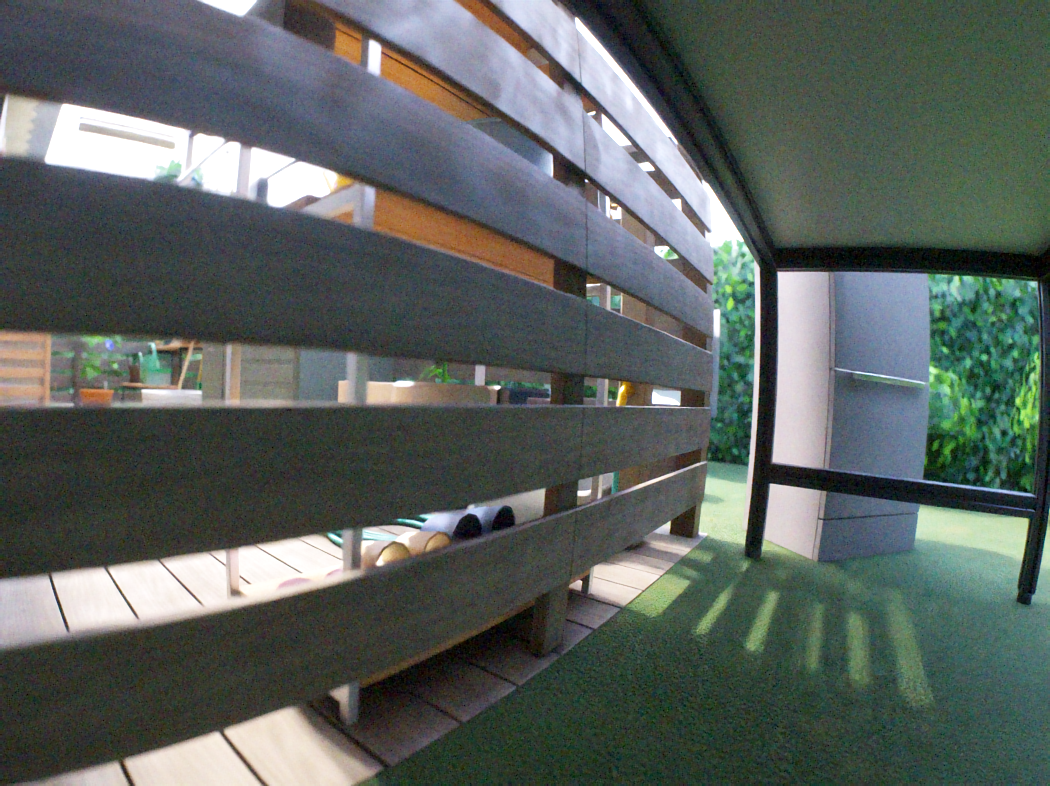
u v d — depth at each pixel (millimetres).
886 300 1002
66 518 284
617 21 389
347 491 433
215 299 343
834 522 1044
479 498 555
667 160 955
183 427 335
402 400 750
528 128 583
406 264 460
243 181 745
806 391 1134
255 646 381
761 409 1121
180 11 299
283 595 397
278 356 1999
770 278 1086
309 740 527
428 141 469
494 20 677
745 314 2840
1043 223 395
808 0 315
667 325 1437
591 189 1608
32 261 260
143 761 453
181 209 320
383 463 458
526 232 586
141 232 304
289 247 379
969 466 1738
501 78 543
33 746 266
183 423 334
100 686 299
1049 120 206
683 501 1122
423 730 554
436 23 466
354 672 452
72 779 401
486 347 545
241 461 366
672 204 973
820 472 1000
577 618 853
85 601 799
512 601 619
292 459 395
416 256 468
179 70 306
